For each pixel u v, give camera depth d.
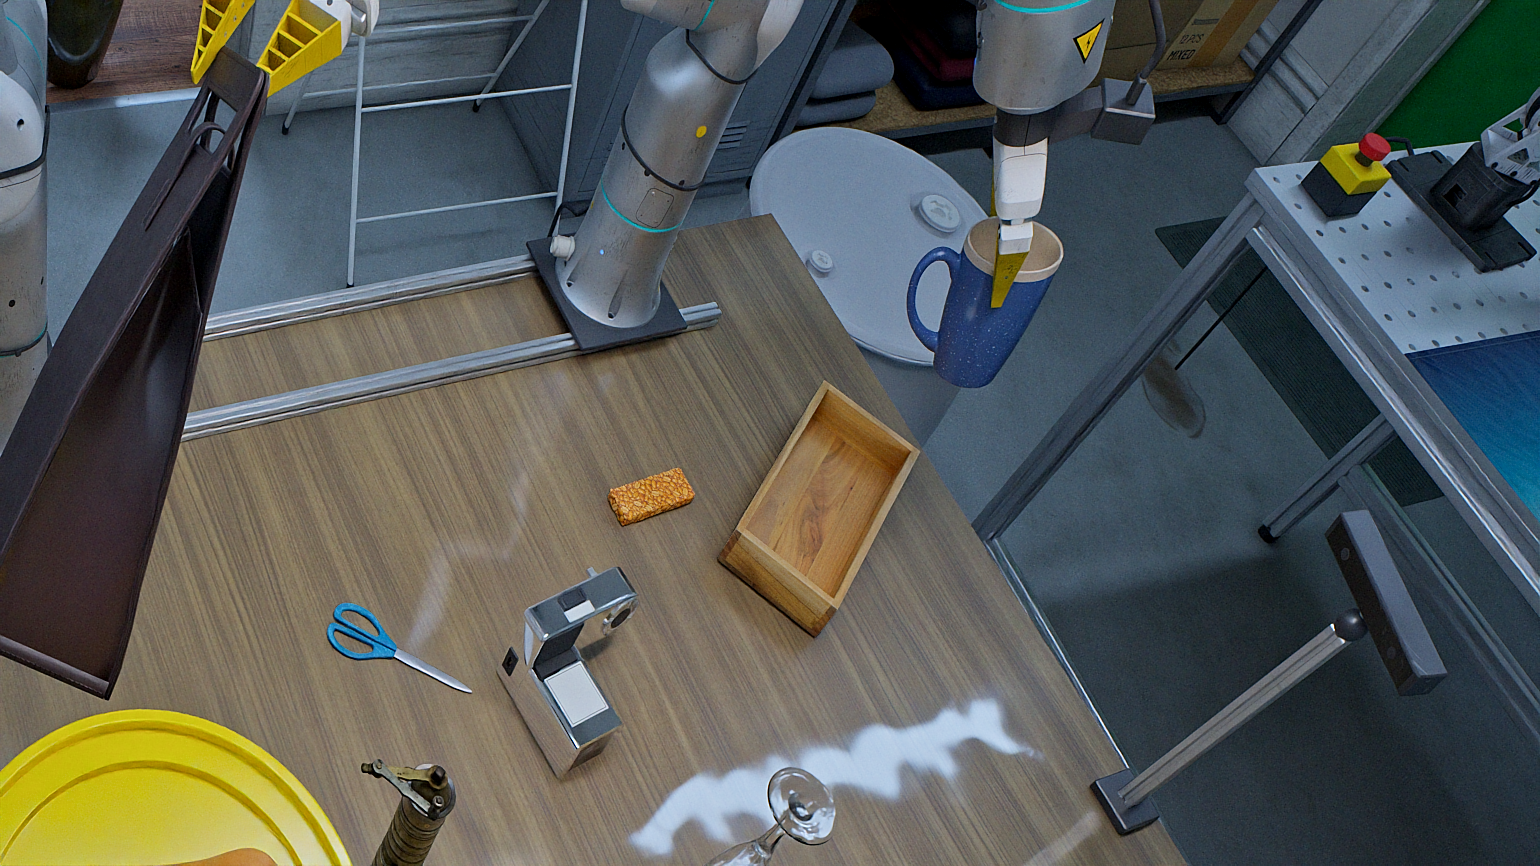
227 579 1.433
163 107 3.041
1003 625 1.551
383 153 3.070
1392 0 3.195
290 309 1.602
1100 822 1.439
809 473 1.606
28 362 1.359
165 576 1.424
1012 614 1.560
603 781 1.379
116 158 2.942
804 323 1.746
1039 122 1.064
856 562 1.492
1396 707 2.700
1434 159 1.931
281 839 0.865
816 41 2.864
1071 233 3.278
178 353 0.820
